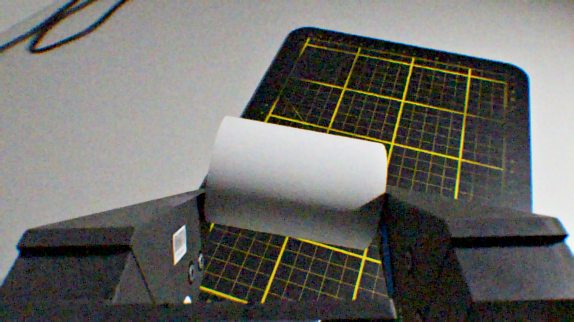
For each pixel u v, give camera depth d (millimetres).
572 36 414
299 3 457
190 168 317
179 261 131
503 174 306
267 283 257
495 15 438
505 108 349
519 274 86
